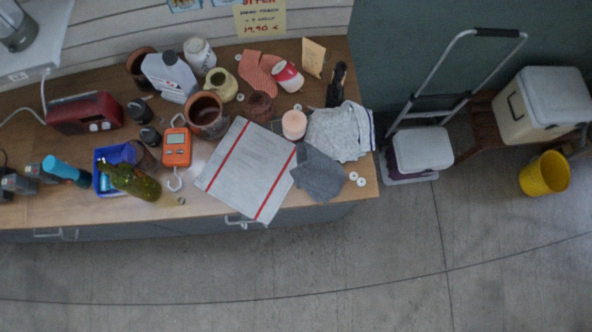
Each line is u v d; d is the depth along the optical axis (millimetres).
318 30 1085
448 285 1710
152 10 877
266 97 966
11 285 1671
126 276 1722
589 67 1468
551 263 1725
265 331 1649
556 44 1253
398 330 1644
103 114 905
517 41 1239
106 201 946
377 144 1874
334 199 952
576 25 1100
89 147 999
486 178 1893
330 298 1702
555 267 1716
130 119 1027
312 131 963
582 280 1681
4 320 1598
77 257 1745
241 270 1745
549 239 1771
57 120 882
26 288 1672
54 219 926
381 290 1711
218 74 1018
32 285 1680
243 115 1028
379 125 1809
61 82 1076
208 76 954
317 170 915
